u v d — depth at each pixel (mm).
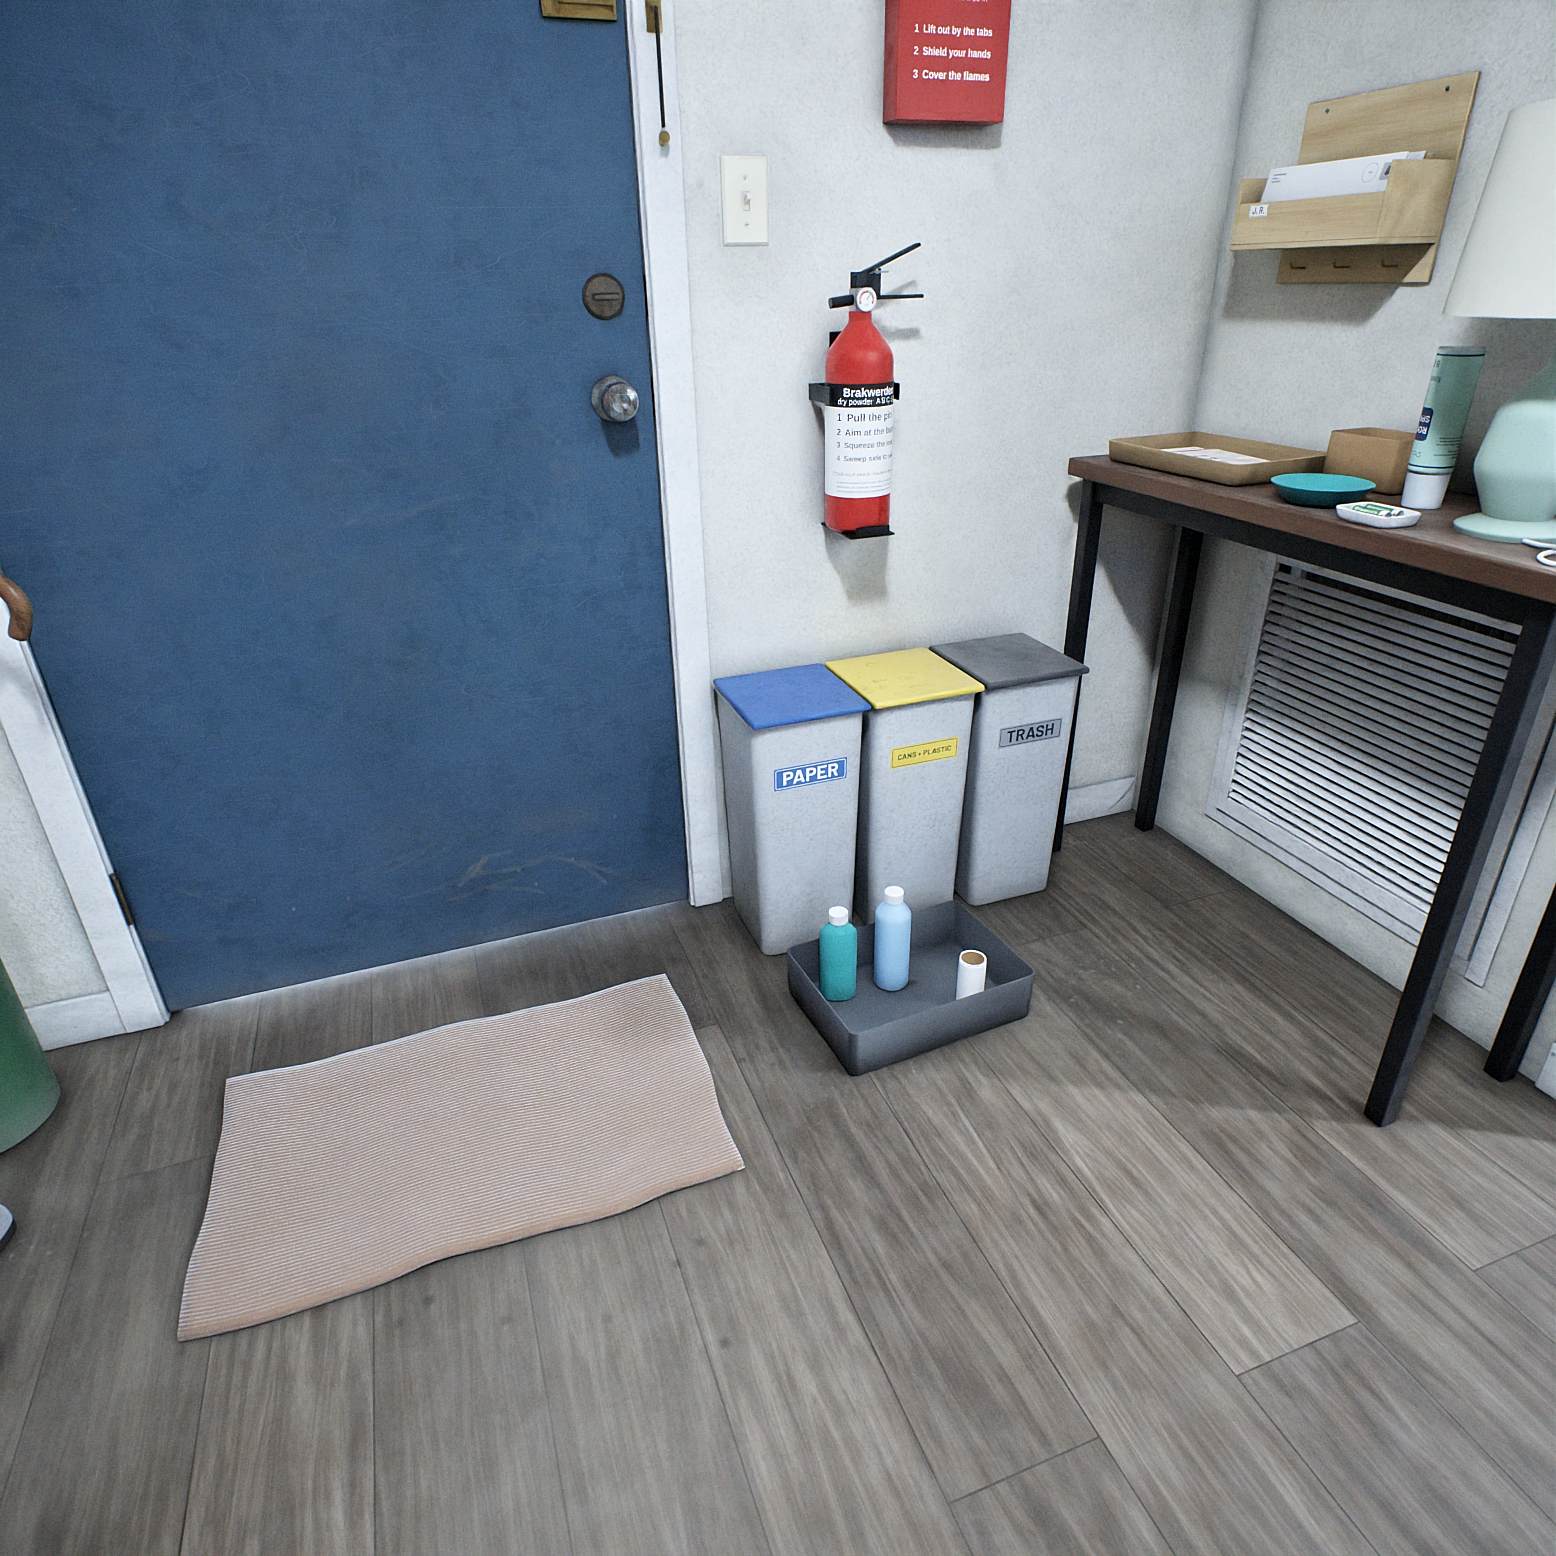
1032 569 1901
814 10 1390
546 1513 993
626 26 1328
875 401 1533
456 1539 974
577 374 1481
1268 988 1686
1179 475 1586
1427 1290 1185
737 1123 1445
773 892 1732
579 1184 1341
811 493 1683
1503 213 1049
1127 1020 1623
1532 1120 1415
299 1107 1482
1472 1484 996
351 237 1316
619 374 1501
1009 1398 1083
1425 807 1570
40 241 1210
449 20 1257
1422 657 1529
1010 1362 1119
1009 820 1851
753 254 1494
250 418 1361
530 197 1367
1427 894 1591
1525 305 1037
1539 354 1303
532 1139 1419
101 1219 1321
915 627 1864
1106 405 1809
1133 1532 966
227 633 1463
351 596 1501
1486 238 1070
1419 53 1379
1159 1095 1474
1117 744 2165
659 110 1365
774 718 1576
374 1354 1145
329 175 1280
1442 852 1556
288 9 1200
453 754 1658
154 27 1166
